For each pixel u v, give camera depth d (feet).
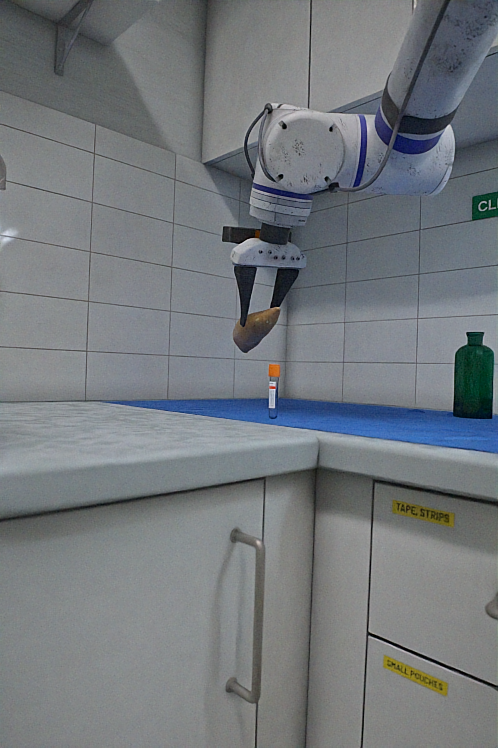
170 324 3.918
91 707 1.429
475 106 3.050
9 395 3.126
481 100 2.978
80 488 1.310
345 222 4.352
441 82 1.762
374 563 1.872
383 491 1.854
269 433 1.981
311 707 2.062
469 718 1.605
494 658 1.557
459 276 3.640
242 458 1.691
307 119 2.080
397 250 3.997
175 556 1.618
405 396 3.926
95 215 3.479
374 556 1.873
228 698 1.785
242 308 2.981
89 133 3.430
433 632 1.702
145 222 3.746
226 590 1.767
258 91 3.650
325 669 2.017
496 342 3.448
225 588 1.764
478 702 1.587
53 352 3.307
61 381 3.349
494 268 3.465
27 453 1.353
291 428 2.183
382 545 1.851
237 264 2.821
